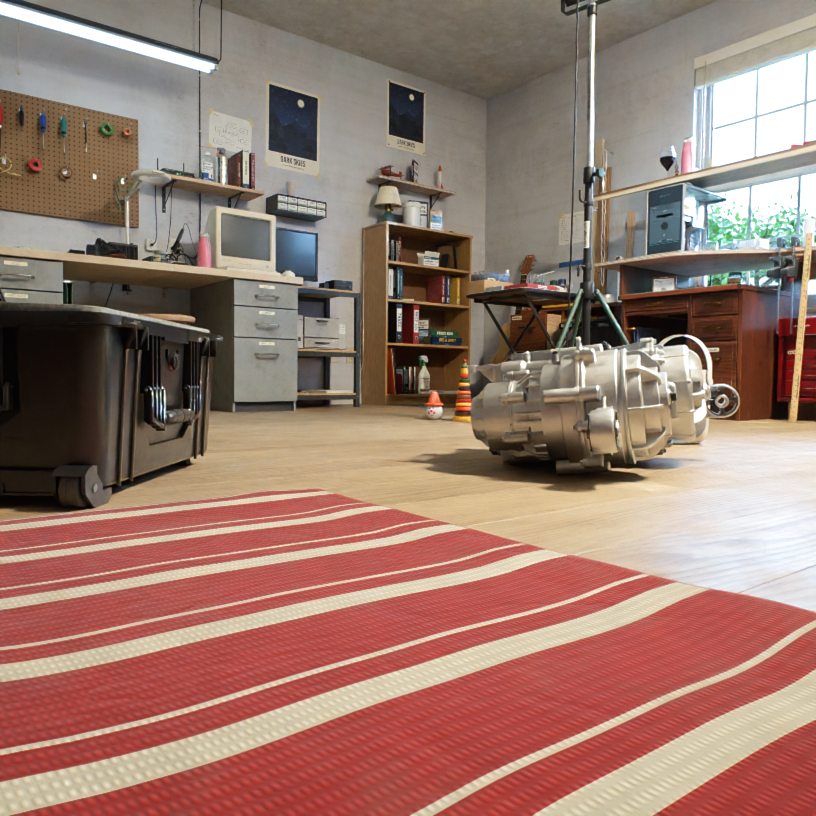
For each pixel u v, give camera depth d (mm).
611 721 392
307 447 1935
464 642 506
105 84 3942
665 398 1331
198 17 4248
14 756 346
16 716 387
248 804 313
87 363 1029
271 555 746
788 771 343
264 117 4534
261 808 310
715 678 449
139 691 423
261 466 1522
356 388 4545
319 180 4798
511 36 4644
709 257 3590
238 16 4401
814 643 501
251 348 3767
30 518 904
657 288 3735
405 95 5211
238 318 3715
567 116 5072
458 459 1685
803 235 3689
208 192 4273
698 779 336
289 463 1578
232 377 3728
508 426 1427
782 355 3484
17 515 973
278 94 4586
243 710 401
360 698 417
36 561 714
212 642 502
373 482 1307
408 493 1187
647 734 378
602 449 1237
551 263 5213
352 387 5027
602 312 4715
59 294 3185
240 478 1342
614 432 1218
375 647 496
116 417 1089
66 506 1019
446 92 5452
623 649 496
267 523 907
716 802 318
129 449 1145
